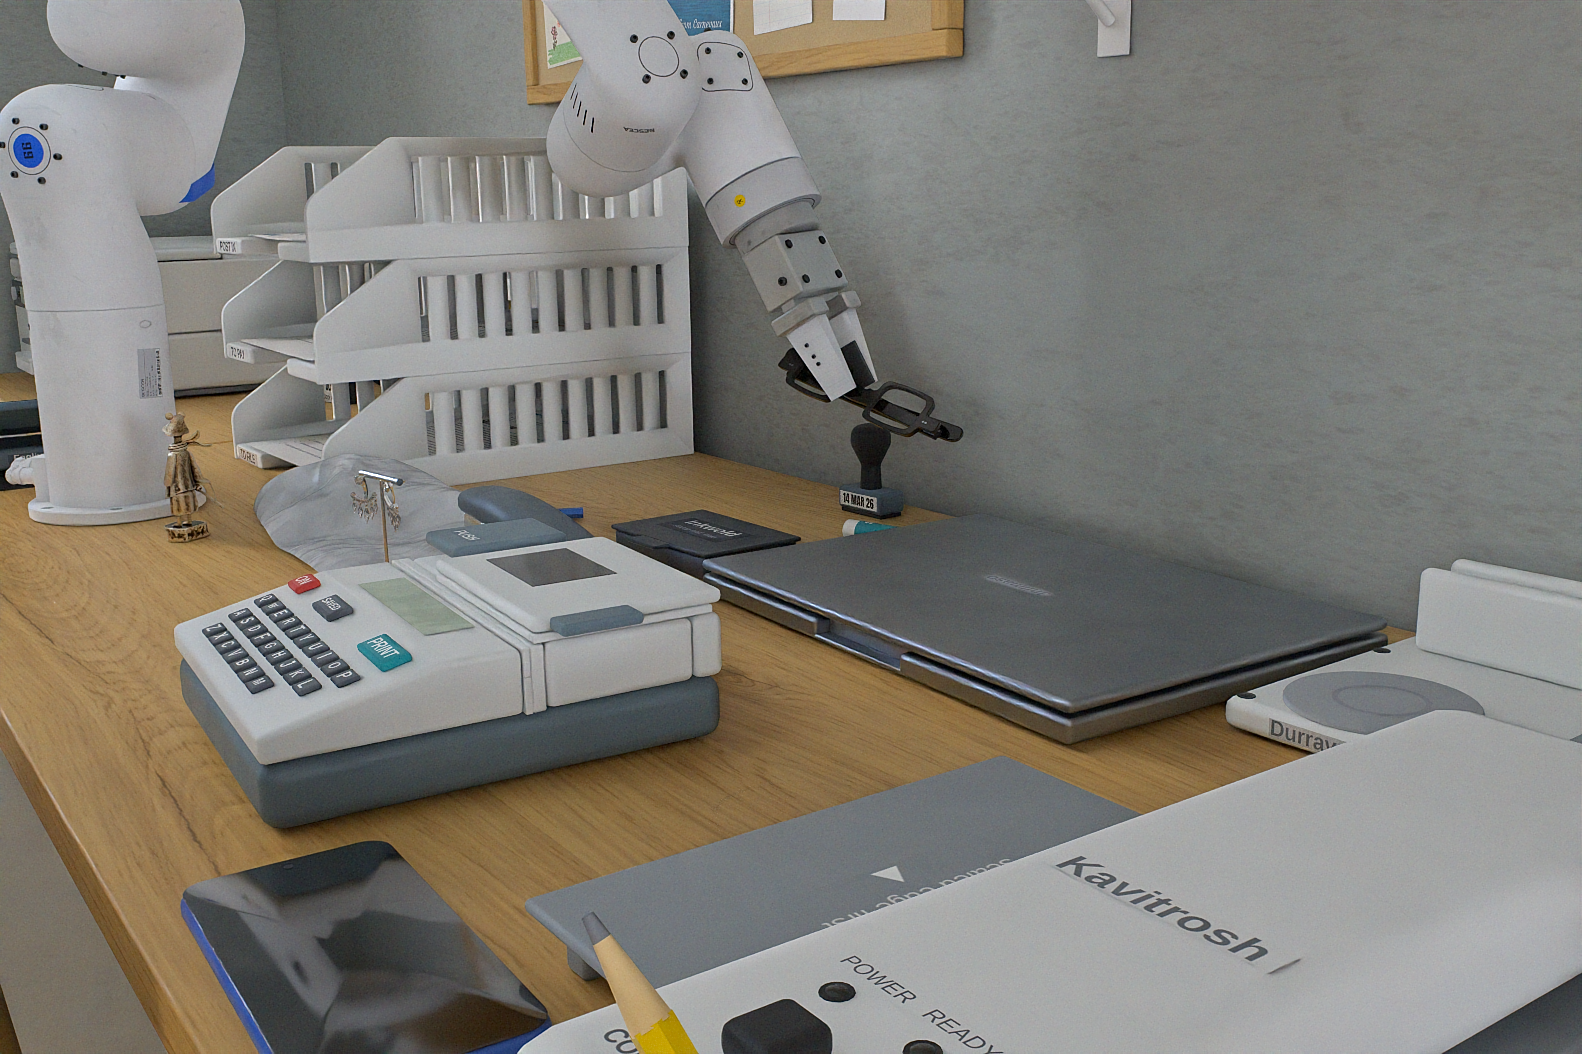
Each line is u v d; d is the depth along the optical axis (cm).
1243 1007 31.4
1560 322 73.6
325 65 209.0
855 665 76.0
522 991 44.0
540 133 159.1
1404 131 78.9
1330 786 42.3
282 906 49.5
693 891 46.8
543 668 60.9
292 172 136.1
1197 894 36.0
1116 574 83.9
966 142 106.1
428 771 59.1
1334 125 82.2
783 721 68.3
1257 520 90.1
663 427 139.6
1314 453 86.2
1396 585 83.0
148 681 75.4
